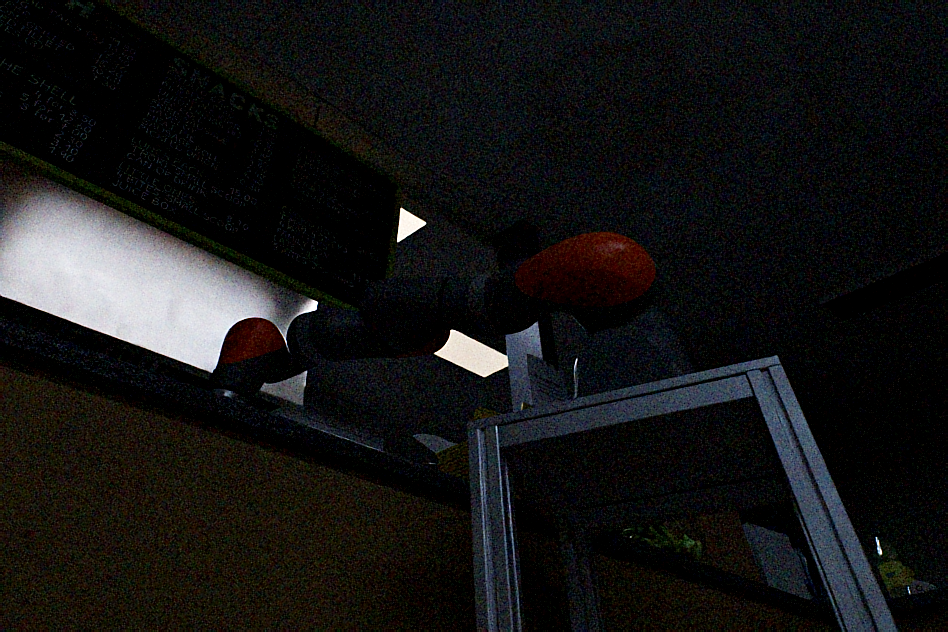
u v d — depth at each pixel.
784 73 3.040
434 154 3.314
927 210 3.748
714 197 3.609
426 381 4.670
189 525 0.846
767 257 3.999
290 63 2.906
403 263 3.732
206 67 2.591
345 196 2.807
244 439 0.965
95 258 2.943
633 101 3.123
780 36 2.894
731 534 1.961
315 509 0.983
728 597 1.648
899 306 4.423
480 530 0.855
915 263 3.987
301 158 2.730
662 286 1.245
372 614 0.956
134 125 2.237
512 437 0.927
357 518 1.025
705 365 4.859
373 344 1.514
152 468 0.852
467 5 2.738
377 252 2.779
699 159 3.404
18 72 2.034
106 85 2.235
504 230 3.721
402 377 4.619
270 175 2.563
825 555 0.704
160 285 3.098
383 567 1.010
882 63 3.020
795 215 3.738
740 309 4.381
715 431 0.989
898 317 4.518
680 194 3.583
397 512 1.084
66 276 2.805
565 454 1.028
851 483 5.128
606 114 3.173
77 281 2.827
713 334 4.585
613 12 2.786
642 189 3.545
